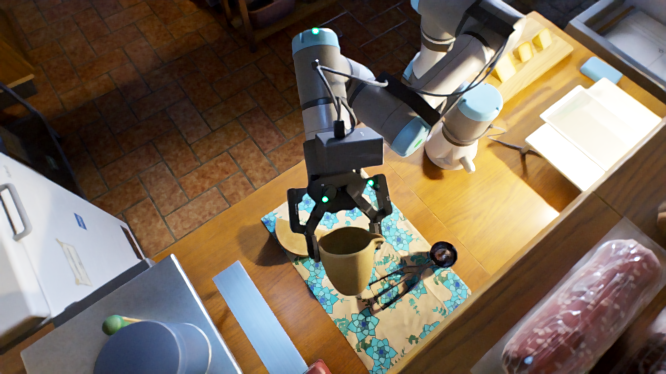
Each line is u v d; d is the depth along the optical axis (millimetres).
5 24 1964
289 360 610
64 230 1084
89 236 1219
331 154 349
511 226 801
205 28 2273
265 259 757
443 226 797
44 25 2254
